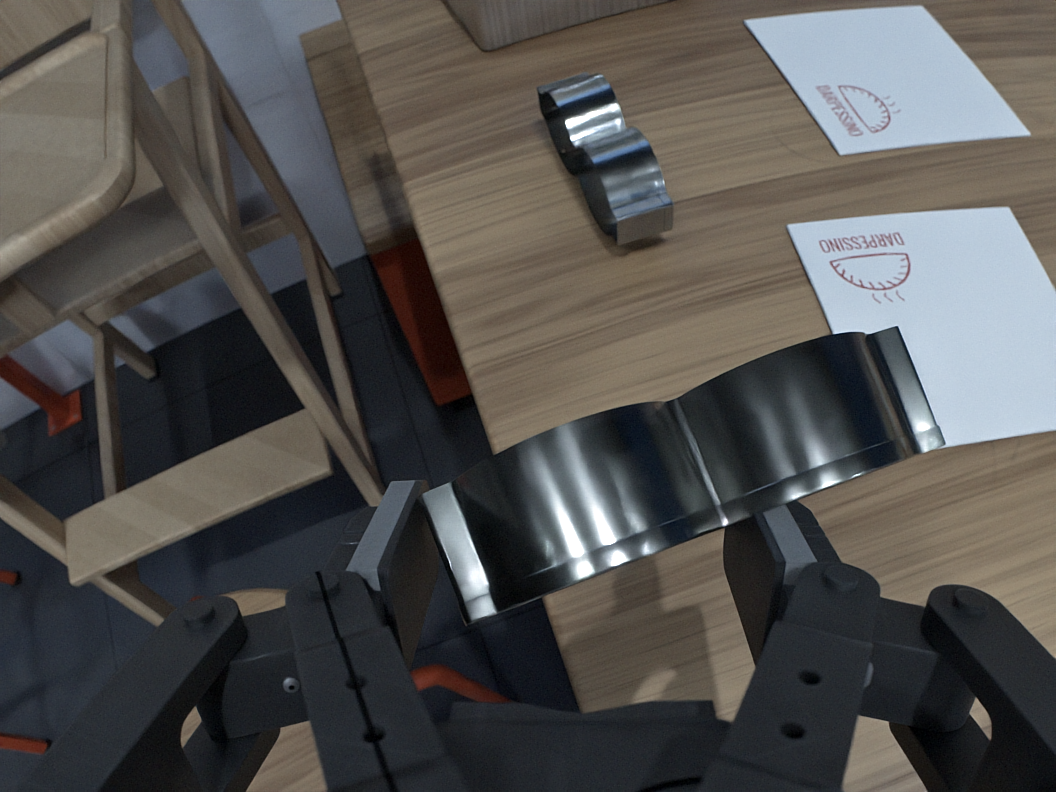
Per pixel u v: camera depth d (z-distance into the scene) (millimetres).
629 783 72
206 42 724
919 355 263
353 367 1147
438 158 312
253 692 103
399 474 1094
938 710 97
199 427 1158
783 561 106
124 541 767
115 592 881
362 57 339
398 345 1147
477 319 288
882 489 255
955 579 245
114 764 75
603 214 294
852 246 277
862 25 309
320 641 93
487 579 127
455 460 1089
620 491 114
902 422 120
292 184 998
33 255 309
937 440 123
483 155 310
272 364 1168
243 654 100
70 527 781
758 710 71
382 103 326
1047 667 81
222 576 1091
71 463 1178
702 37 317
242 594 589
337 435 778
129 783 78
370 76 333
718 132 300
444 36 336
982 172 283
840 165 290
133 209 569
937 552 248
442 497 126
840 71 301
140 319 1134
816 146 293
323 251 1157
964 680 86
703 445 123
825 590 97
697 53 314
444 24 338
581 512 114
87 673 1084
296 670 103
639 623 254
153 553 1115
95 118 323
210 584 1091
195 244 552
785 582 107
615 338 280
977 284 267
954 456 255
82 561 769
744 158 295
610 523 114
